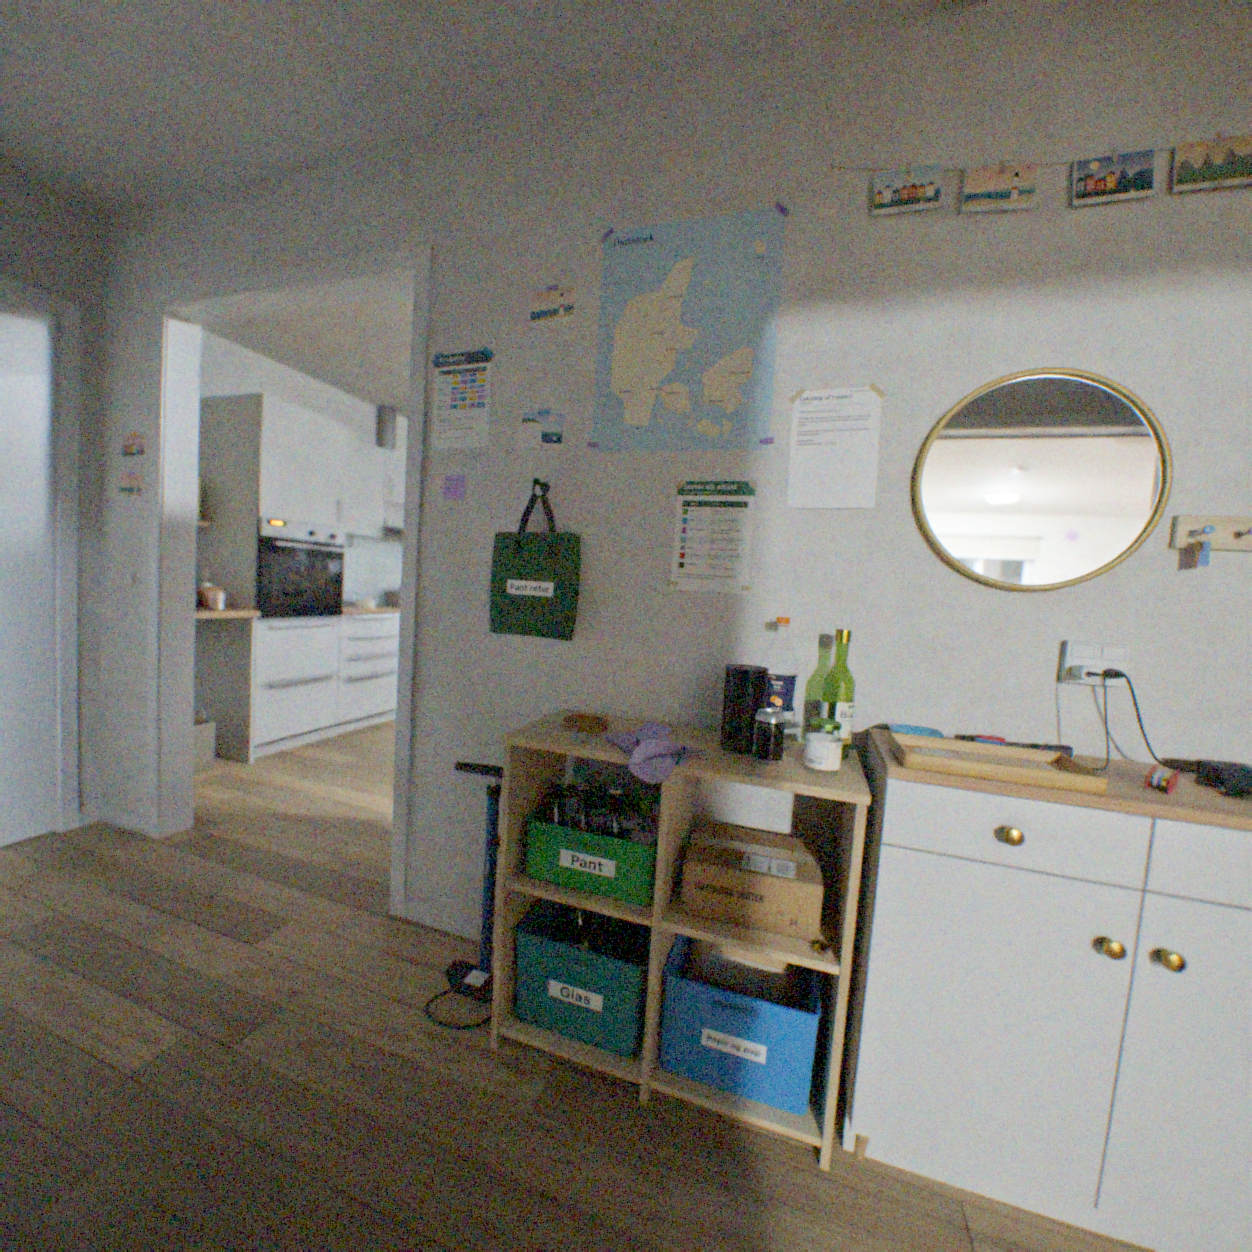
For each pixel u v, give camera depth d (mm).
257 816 2484
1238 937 864
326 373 3854
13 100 1624
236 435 3111
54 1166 985
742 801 1457
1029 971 961
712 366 1438
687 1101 1222
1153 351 1142
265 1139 1071
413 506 1741
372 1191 994
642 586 1522
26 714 2083
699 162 1429
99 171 1925
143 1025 1315
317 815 2539
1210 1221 886
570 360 1565
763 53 1367
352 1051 1292
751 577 1428
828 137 1327
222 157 1835
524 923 1372
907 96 1269
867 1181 1068
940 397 1274
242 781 2873
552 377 1585
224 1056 1250
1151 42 1119
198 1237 899
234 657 3141
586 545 1571
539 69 1456
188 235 2042
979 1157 996
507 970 1349
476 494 1680
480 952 1546
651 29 1330
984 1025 987
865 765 1357
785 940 1142
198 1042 1281
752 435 1412
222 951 1596
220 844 2210
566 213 1552
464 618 1710
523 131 1586
